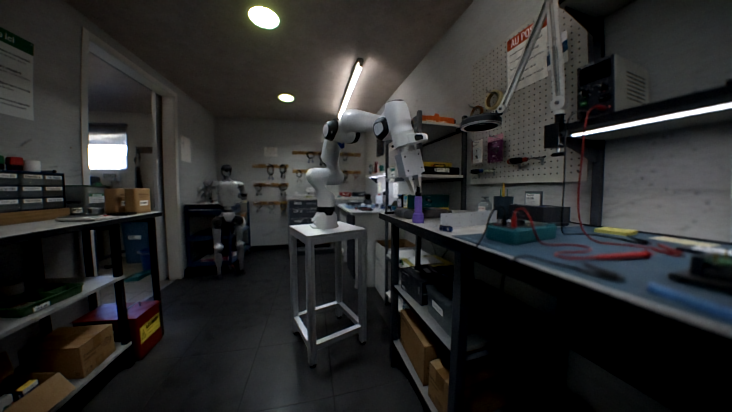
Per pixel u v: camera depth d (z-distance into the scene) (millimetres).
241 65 1961
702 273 254
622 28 629
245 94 2582
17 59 929
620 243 477
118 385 1021
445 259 1619
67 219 929
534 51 904
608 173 690
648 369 559
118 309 1112
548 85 856
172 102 2279
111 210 1255
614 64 491
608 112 506
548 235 523
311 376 1146
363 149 3959
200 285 2235
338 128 1133
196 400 979
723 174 454
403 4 1306
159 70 1980
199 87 2364
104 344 1013
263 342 1406
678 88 523
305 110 3156
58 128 1156
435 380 811
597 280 285
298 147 3675
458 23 1413
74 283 916
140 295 1975
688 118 445
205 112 3018
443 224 703
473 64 1269
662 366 531
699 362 463
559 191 846
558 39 614
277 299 1980
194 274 2525
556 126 607
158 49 1671
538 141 907
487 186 1217
